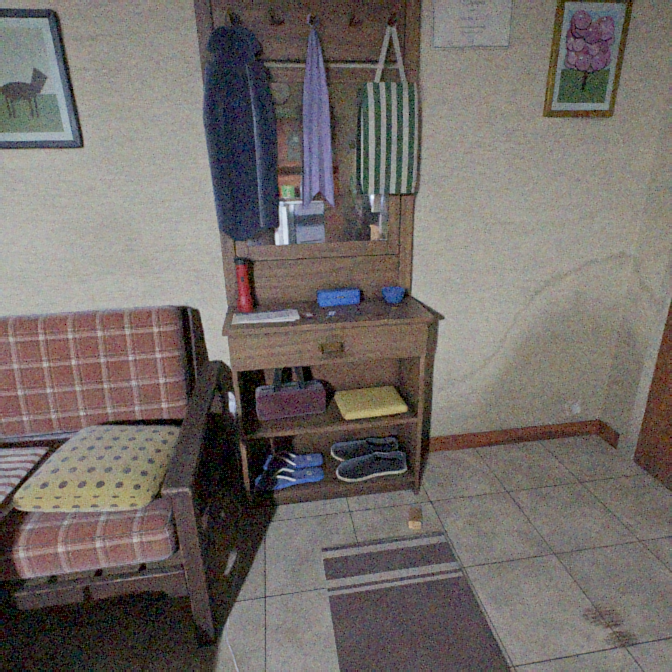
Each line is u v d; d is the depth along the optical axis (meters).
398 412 1.775
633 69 1.708
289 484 1.809
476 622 1.340
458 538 1.655
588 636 1.303
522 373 2.093
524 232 1.861
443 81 1.621
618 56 1.662
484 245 1.854
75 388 1.547
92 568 1.200
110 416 1.584
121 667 1.249
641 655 1.249
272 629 1.343
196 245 1.682
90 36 1.422
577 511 1.770
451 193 1.761
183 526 1.145
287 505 1.837
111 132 1.518
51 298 1.667
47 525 1.187
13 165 1.507
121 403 1.581
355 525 1.726
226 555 1.605
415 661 1.239
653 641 1.285
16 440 1.575
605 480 1.939
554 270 1.940
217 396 1.801
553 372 2.117
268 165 1.505
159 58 1.469
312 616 1.379
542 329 2.030
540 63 1.651
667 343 1.824
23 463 1.327
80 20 1.404
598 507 1.788
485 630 1.317
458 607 1.387
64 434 1.603
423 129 1.666
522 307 1.977
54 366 1.526
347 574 1.508
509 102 1.680
